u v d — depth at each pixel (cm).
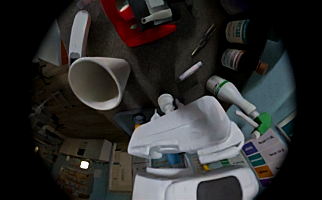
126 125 32.1
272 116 7.7
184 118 9.7
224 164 22.8
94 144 197.1
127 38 9.3
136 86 19.9
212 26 10.7
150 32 10.0
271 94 7.9
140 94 22.1
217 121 6.3
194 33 12.5
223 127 5.5
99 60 5.0
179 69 18.8
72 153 138.5
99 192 102.1
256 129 7.6
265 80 9.1
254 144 11.9
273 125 7.1
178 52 15.5
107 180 144.6
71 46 6.1
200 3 7.2
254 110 10.1
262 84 10.2
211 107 7.9
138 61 15.4
